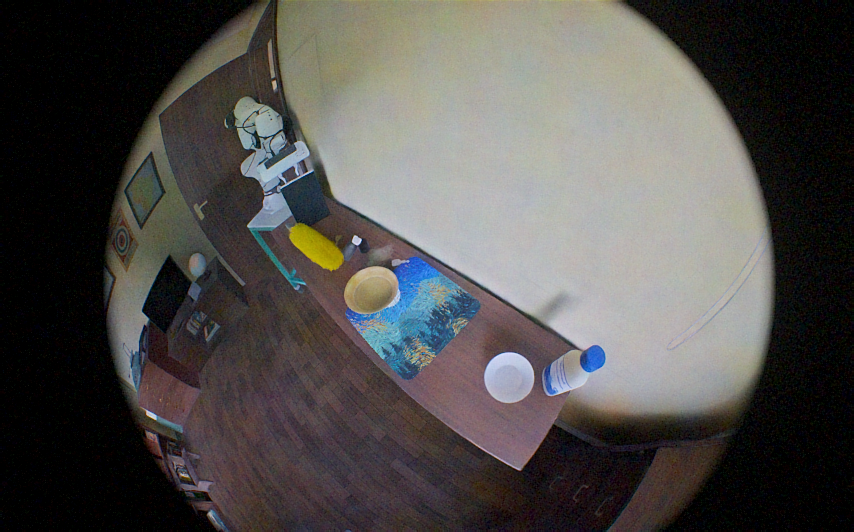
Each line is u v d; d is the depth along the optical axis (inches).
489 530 21.93
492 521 23.73
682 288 6.99
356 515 24.17
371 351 18.34
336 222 29.59
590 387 20.55
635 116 4.38
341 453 34.54
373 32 7.36
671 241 6.60
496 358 16.81
